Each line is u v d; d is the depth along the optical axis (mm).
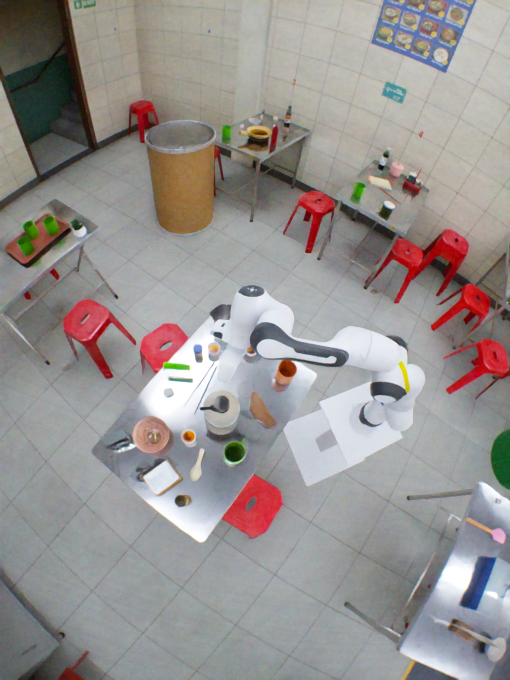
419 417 2165
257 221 3021
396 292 2750
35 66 2918
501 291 2631
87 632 1259
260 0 1868
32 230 1655
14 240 1673
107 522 1630
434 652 828
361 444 1402
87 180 3206
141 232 2816
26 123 3413
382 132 2346
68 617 1285
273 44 2214
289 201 3242
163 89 3279
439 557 1650
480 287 2777
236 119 3055
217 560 1598
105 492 1721
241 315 834
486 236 2388
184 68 2888
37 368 2061
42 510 1594
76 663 1080
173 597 1455
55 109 3650
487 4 1107
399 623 1423
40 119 3559
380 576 1591
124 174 3291
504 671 1158
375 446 1401
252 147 2420
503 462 1854
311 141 2838
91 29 2307
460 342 2404
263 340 763
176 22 2430
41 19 2481
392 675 1232
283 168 3236
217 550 1629
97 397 2018
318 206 2548
